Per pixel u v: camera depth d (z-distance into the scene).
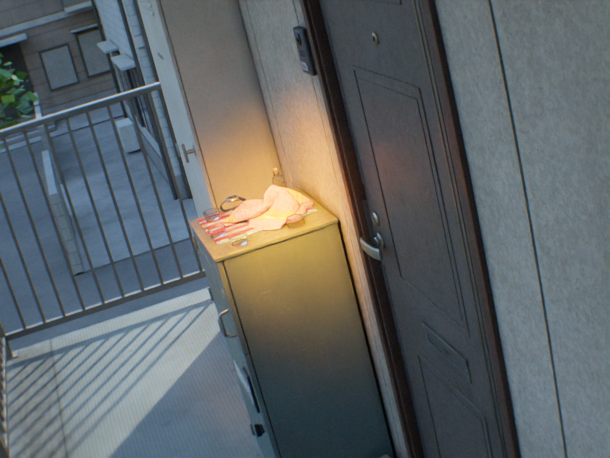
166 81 3.708
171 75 3.506
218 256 2.905
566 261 1.604
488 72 1.662
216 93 3.448
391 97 2.254
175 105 3.670
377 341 3.027
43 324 5.020
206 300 5.145
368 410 3.186
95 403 4.311
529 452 2.045
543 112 1.517
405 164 2.312
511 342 1.955
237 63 3.442
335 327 3.073
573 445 1.805
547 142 1.537
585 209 1.485
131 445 3.892
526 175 1.650
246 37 3.427
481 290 1.987
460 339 2.334
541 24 1.430
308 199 3.165
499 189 1.778
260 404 3.069
